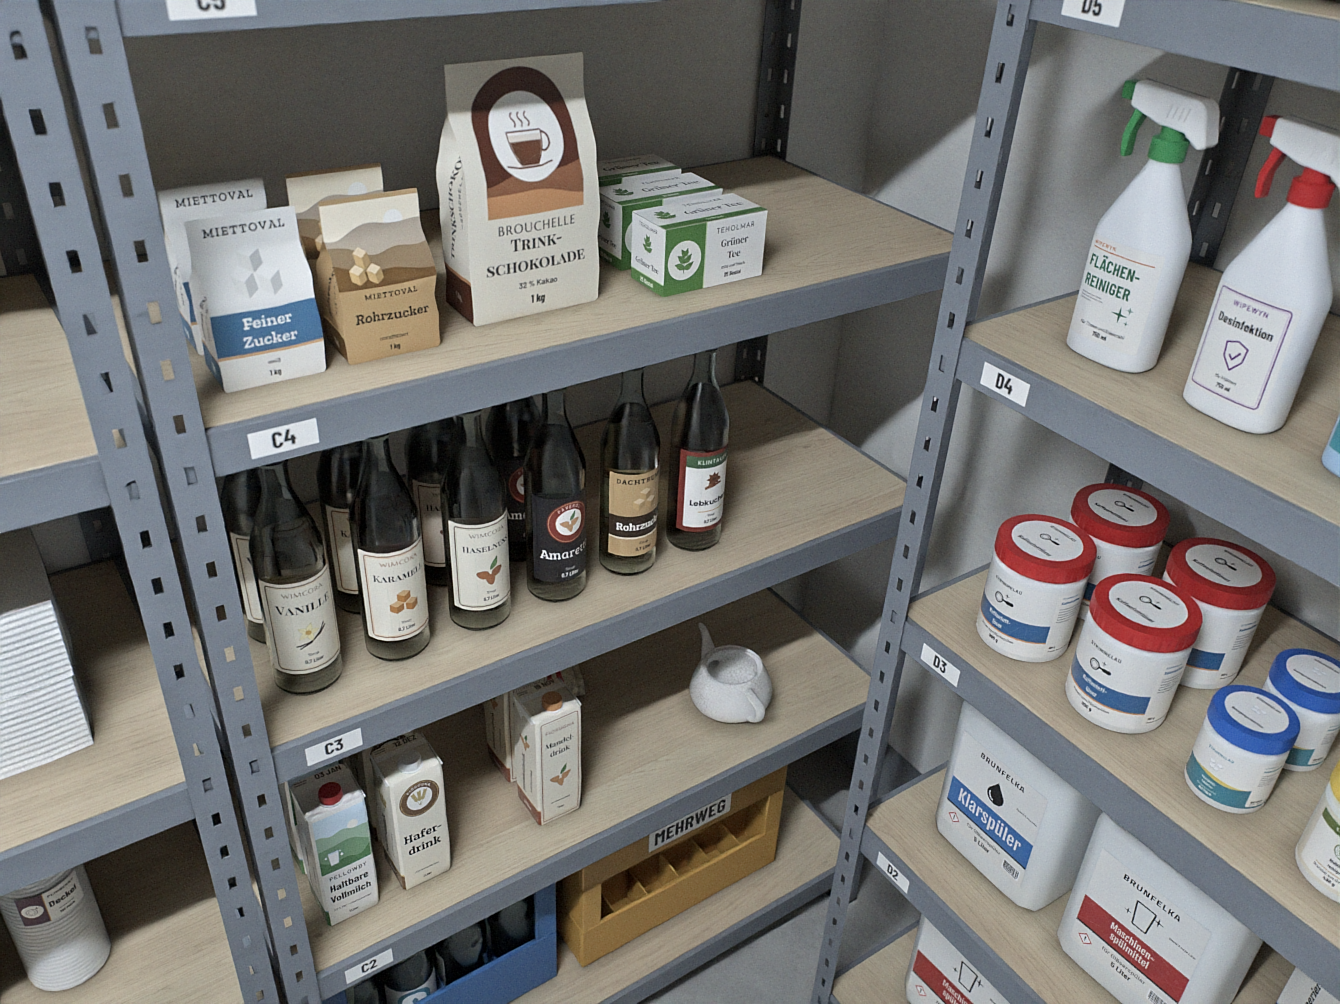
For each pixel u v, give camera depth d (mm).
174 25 804
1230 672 1310
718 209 1268
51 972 1326
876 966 1878
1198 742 1172
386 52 1344
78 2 763
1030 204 1623
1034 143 1589
